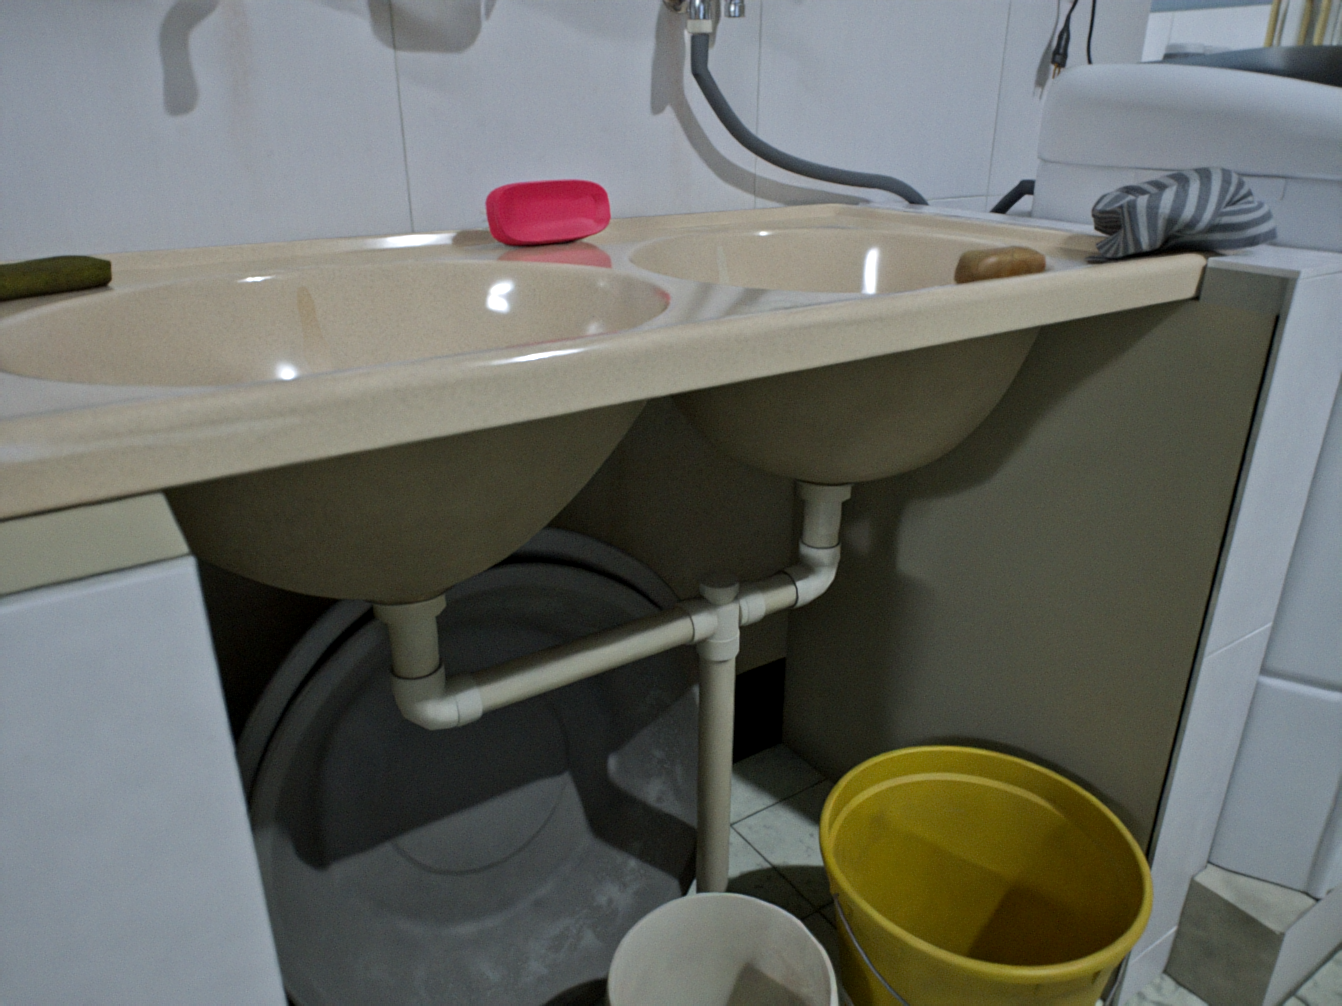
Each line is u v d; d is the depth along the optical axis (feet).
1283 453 3.006
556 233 3.312
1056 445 3.473
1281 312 2.755
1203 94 3.244
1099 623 3.481
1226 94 3.189
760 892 4.343
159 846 1.354
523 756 3.936
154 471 1.452
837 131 4.191
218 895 1.430
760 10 3.791
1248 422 2.896
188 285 2.659
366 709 3.587
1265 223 2.846
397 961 3.580
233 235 2.996
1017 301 2.472
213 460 1.494
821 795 4.950
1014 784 3.700
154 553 1.284
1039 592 3.674
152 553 1.284
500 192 3.149
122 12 2.664
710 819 3.711
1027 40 4.662
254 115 2.924
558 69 3.406
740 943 3.390
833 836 3.461
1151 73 3.403
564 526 4.088
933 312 2.307
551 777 4.012
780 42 3.885
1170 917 3.785
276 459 1.548
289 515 1.900
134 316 2.526
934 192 4.637
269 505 1.866
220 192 2.939
